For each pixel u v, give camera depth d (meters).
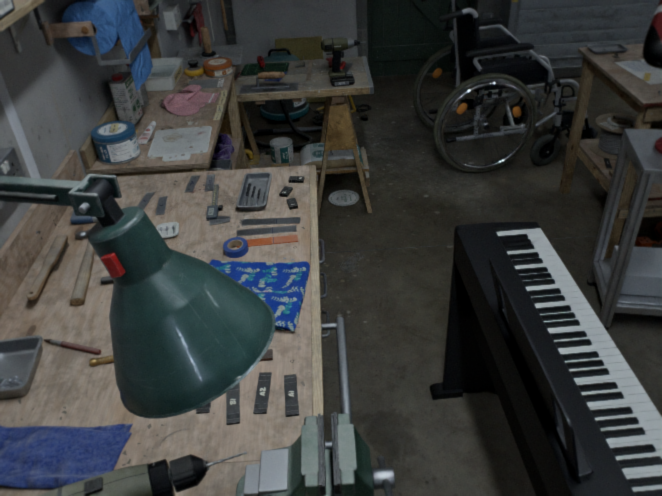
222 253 1.545
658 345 2.442
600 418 1.272
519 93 3.364
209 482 1.011
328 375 2.393
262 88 2.926
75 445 1.080
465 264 1.766
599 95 4.539
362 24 4.635
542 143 3.590
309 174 1.866
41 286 1.415
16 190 0.510
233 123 2.829
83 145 1.947
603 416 1.276
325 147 3.094
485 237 1.799
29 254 1.529
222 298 0.543
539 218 3.230
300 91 2.885
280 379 1.189
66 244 1.583
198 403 0.523
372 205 3.415
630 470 1.170
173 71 2.514
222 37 4.423
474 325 1.957
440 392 2.257
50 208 1.660
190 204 1.751
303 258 1.512
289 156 3.329
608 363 1.396
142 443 1.081
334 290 2.820
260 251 1.545
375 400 2.280
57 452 1.070
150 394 0.524
